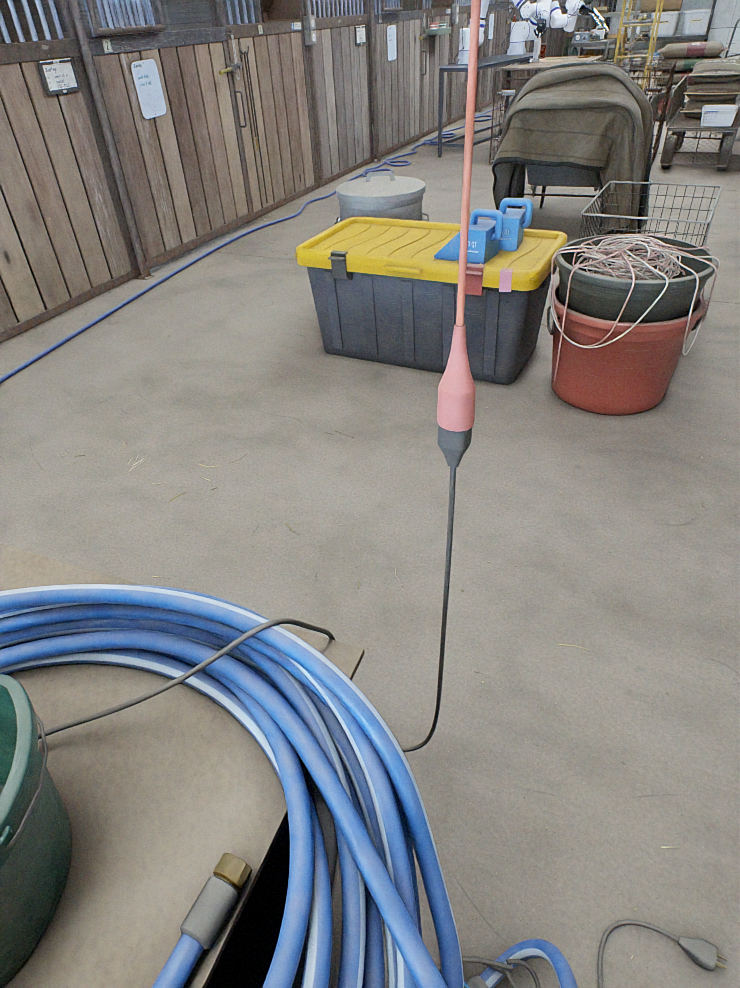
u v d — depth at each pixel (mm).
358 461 2236
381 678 1508
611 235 2415
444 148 6964
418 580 1758
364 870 639
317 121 5464
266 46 4638
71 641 848
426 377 2712
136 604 792
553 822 1223
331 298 2729
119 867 664
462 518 1958
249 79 4498
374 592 1731
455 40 7862
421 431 2371
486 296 2405
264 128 4844
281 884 1155
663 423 2323
